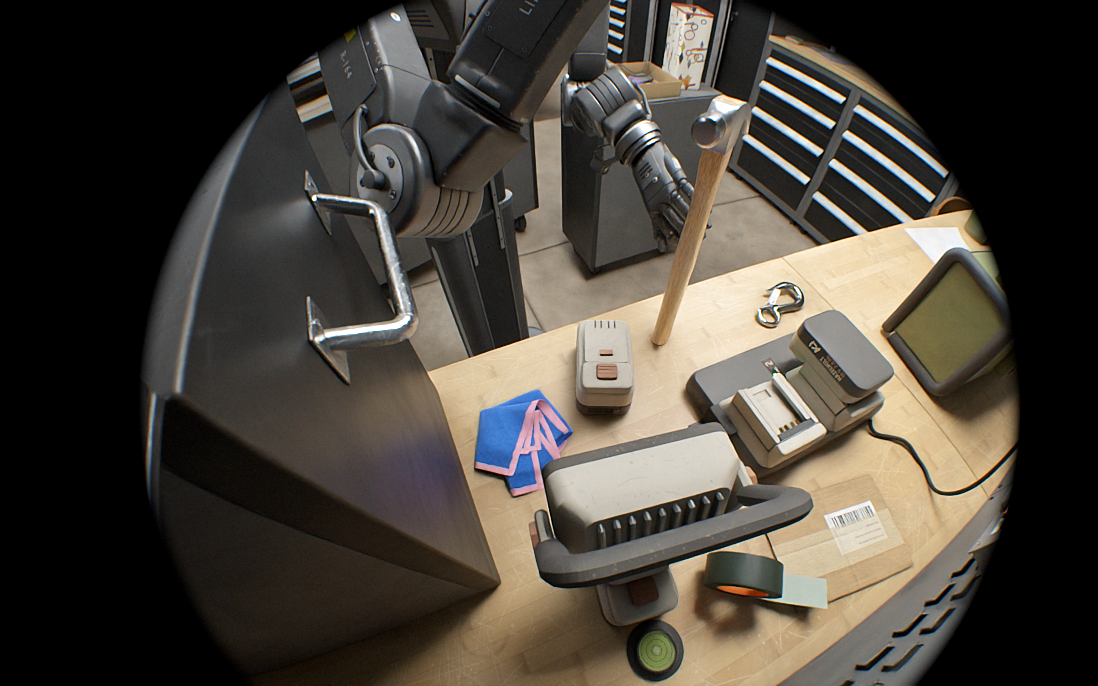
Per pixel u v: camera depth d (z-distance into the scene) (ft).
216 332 0.255
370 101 0.930
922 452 1.621
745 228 7.456
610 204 5.210
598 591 1.225
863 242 2.411
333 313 0.581
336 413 0.454
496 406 1.666
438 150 0.917
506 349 1.861
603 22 1.806
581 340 1.665
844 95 5.259
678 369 1.822
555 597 1.317
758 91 6.761
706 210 1.263
